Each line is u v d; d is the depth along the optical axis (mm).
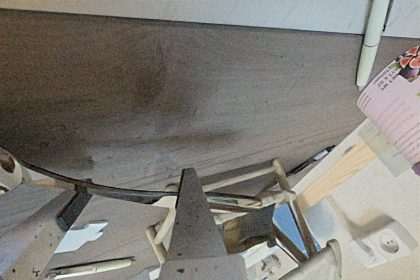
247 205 164
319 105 251
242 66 147
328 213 700
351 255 665
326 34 162
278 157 321
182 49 117
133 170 178
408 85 239
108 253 293
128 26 96
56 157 132
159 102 137
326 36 164
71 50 93
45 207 117
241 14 121
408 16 203
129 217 240
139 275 450
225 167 259
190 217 98
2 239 99
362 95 280
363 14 170
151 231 283
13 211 149
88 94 111
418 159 245
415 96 234
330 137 367
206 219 96
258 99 185
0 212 144
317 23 154
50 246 106
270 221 290
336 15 157
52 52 90
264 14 128
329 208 694
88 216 199
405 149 256
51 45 88
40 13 80
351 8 159
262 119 214
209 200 147
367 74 221
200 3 106
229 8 115
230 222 289
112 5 90
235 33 125
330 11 151
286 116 233
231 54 135
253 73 157
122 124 136
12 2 76
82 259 268
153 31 103
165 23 102
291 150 324
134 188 200
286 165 371
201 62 129
